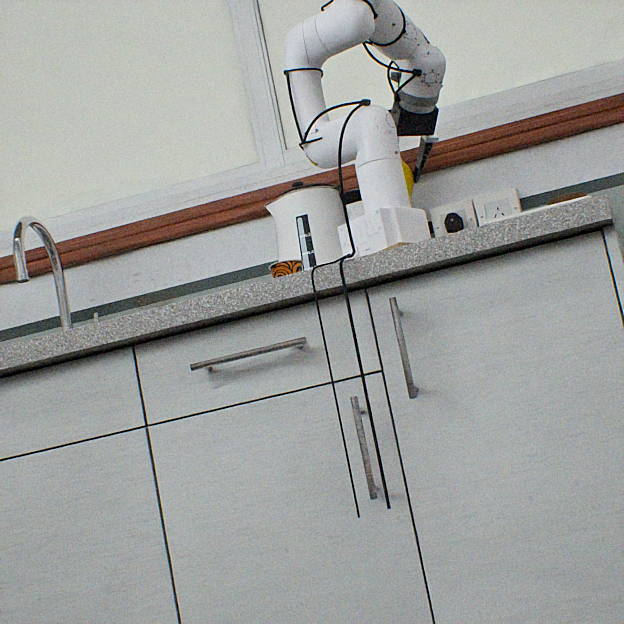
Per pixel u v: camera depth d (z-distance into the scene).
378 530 2.641
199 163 3.531
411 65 3.077
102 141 3.601
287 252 2.977
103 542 2.760
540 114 3.278
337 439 2.686
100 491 2.777
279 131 3.453
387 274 2.675
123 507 2.762
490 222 2.759
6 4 3.726
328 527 2.663
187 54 3.585
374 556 2.635
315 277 2.703
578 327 2.615
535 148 3.280
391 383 2.679
